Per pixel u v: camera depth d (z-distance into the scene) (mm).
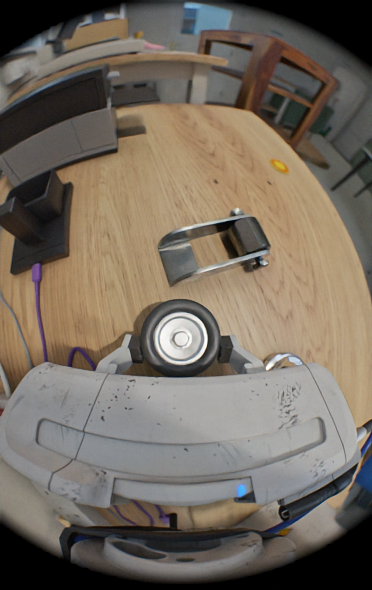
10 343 139
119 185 197
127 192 195
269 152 253
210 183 210
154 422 63
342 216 1287
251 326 171
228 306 173
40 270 157
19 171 155
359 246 1226
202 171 215
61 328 152
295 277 189
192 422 64
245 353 113
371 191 1704
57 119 114
